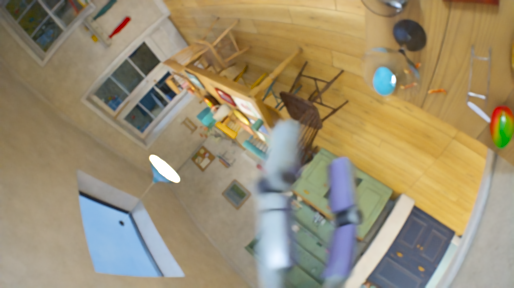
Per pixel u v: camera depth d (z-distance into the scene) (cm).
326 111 236.3
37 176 115.4
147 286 137.8
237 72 330.1
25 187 92.7
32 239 70.1
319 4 120.8
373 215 249.8
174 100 420.0
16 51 135.0
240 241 345.5
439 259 177.6
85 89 255.3
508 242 17.4
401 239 219.6
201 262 260.6
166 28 329.7
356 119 202.9
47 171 134.3
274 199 8.1
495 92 21.7
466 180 122.5
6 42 114.1
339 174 12.3
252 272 307.7
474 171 108.6
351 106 192.5
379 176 258.9
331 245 9.8
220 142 483.1
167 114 418.5
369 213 254.4
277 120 243.5
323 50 158.7
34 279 50.2
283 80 249.7
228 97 185.3
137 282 132.6
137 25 271.2
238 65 304.4
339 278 7.8
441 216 193.9
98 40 236.1
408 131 152.5
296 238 313.1
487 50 18.7
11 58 131.9
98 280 98.9
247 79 325.9
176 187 461.0
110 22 235.9
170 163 459.0
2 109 100.9
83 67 237.3
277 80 260.5
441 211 187.3
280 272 6.6
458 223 168.4
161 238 238.1
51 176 136.1
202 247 311.7
